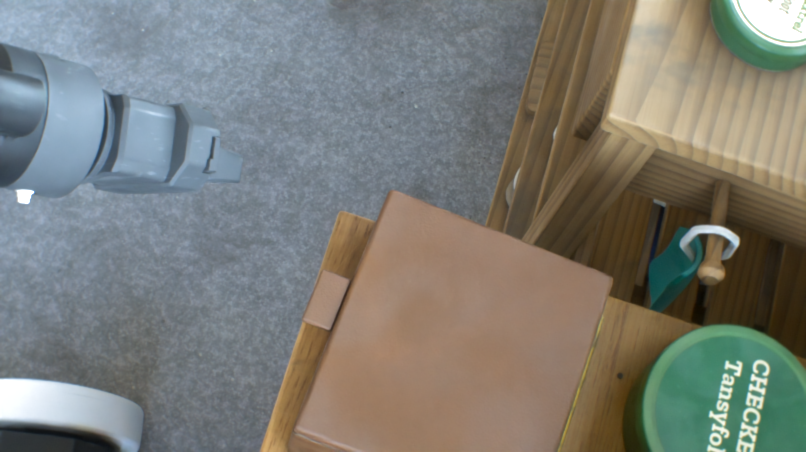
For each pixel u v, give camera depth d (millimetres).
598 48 968
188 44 1733
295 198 1679
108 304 1598
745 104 844
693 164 913
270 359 1603
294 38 1757
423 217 813
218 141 824
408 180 1709
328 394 767
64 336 1577
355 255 878
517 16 1816
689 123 833
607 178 935
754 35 828
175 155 819
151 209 1647
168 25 1738
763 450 817
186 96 1707
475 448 767
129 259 1621
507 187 1635
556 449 775
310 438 763
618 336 884
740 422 821
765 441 819
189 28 1741
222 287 1626
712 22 859
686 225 1186
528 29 1811
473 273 804
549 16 1741
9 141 740
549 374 789
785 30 834
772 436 821
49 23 1716
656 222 1421
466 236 812
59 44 1708
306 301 1634
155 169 814
